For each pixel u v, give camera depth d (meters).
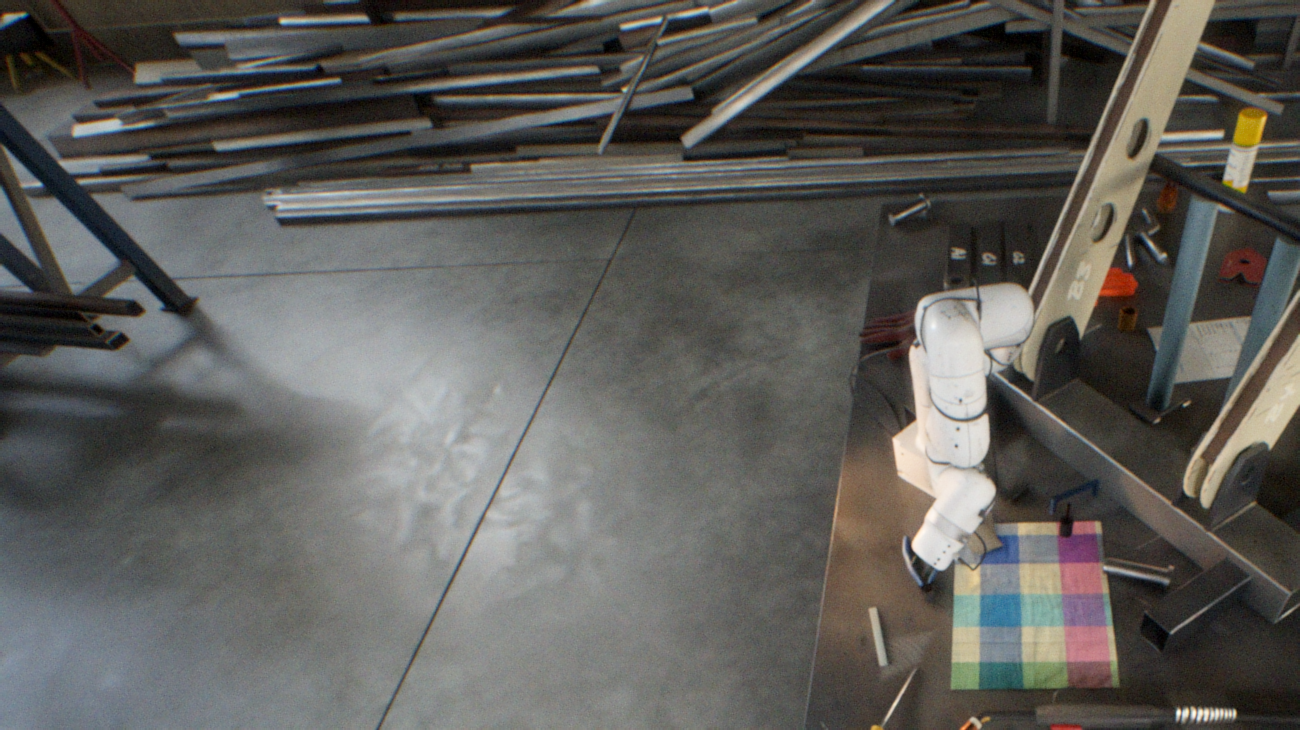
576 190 3.710
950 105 3.908
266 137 3.993
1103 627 1.201
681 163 3.768
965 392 0.965
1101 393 1.516
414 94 3.890
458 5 4.613
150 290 3.326
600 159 3.787
